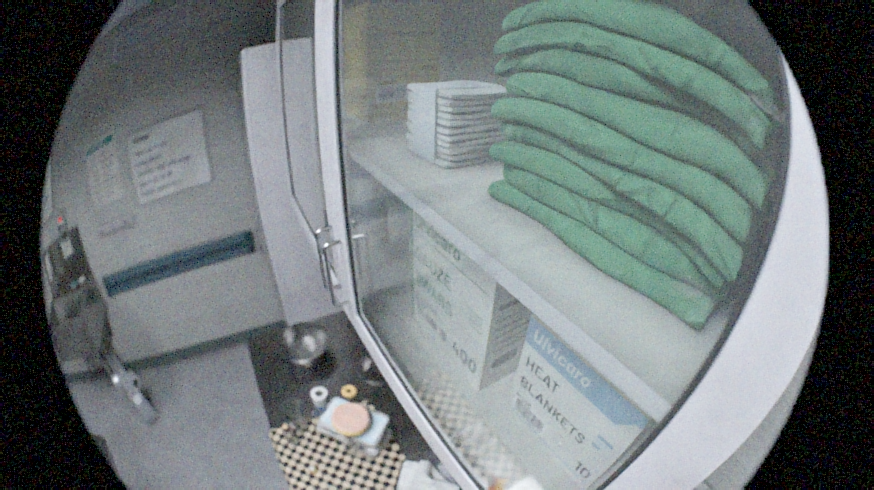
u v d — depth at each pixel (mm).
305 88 641
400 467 899
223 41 1499
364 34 340
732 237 99
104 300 1623
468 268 280
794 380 196
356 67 380
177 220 1817
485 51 196
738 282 99
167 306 1980
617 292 161
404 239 376
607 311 169
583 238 173
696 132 104
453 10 208
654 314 142
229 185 1930
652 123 121
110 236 1536
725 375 100
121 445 1241
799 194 59
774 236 76
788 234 68
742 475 243
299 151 830
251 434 1775
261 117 1029
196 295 2087
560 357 208
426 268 347
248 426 1821
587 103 148
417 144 301
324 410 983
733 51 72
